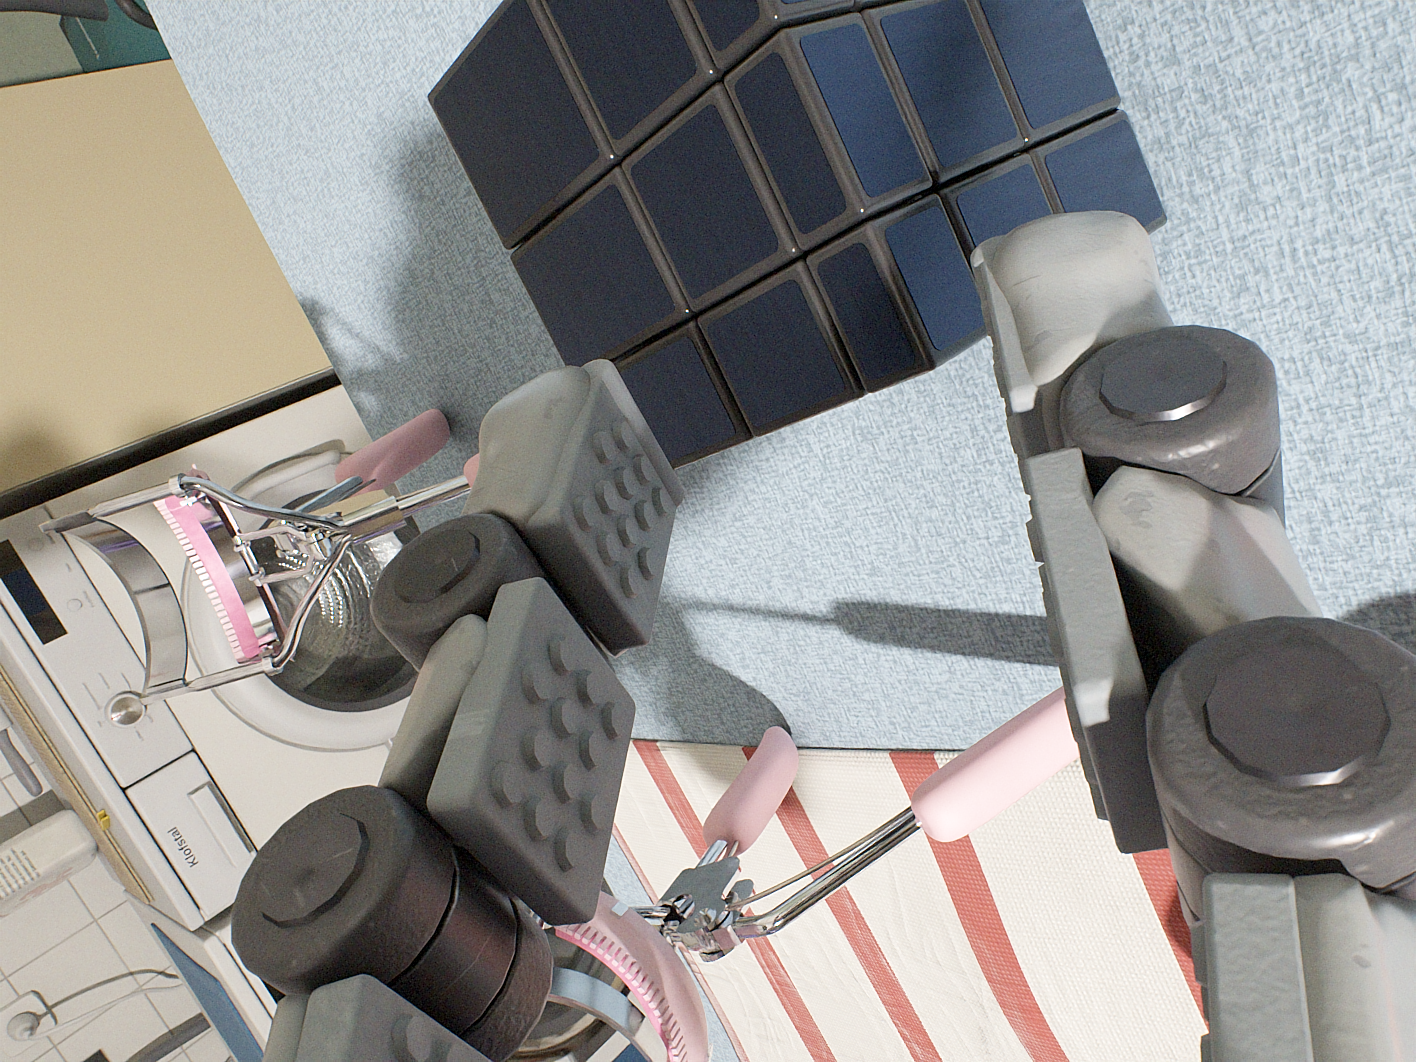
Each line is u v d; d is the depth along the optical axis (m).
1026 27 0.124
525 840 0.071
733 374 0.124
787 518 0.217
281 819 1.561
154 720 1.464
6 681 1.493
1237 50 0.126
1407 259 0.124
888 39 0.108
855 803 0.244
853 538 0.207
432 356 0.279
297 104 0.265
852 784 0.242
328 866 0.065
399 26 0.225
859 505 0.201
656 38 0.108
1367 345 0.131
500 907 0.072
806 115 0.101
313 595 0.197
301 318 1.704
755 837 0.207
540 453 0.090
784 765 0.227
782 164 0.105
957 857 0.228
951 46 0.114
